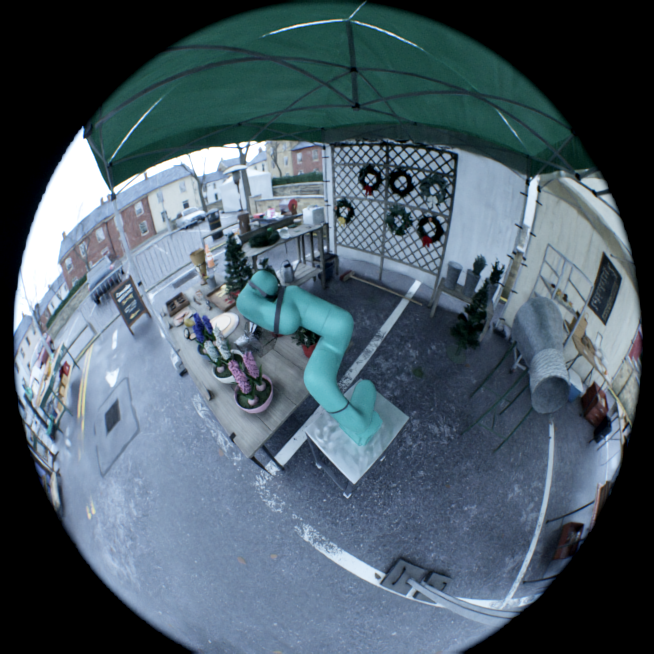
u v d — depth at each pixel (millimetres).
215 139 1164
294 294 460
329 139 2116
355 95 656
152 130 522
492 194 1338
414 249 2495
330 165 2427
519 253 2083
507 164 955
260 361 1005
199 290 1490
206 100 613
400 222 2389
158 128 557
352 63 450
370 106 1279
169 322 1325
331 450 741
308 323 468
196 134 974
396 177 1918
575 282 908
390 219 2267
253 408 743
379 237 2598
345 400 490
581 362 1084
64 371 1284
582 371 1076
